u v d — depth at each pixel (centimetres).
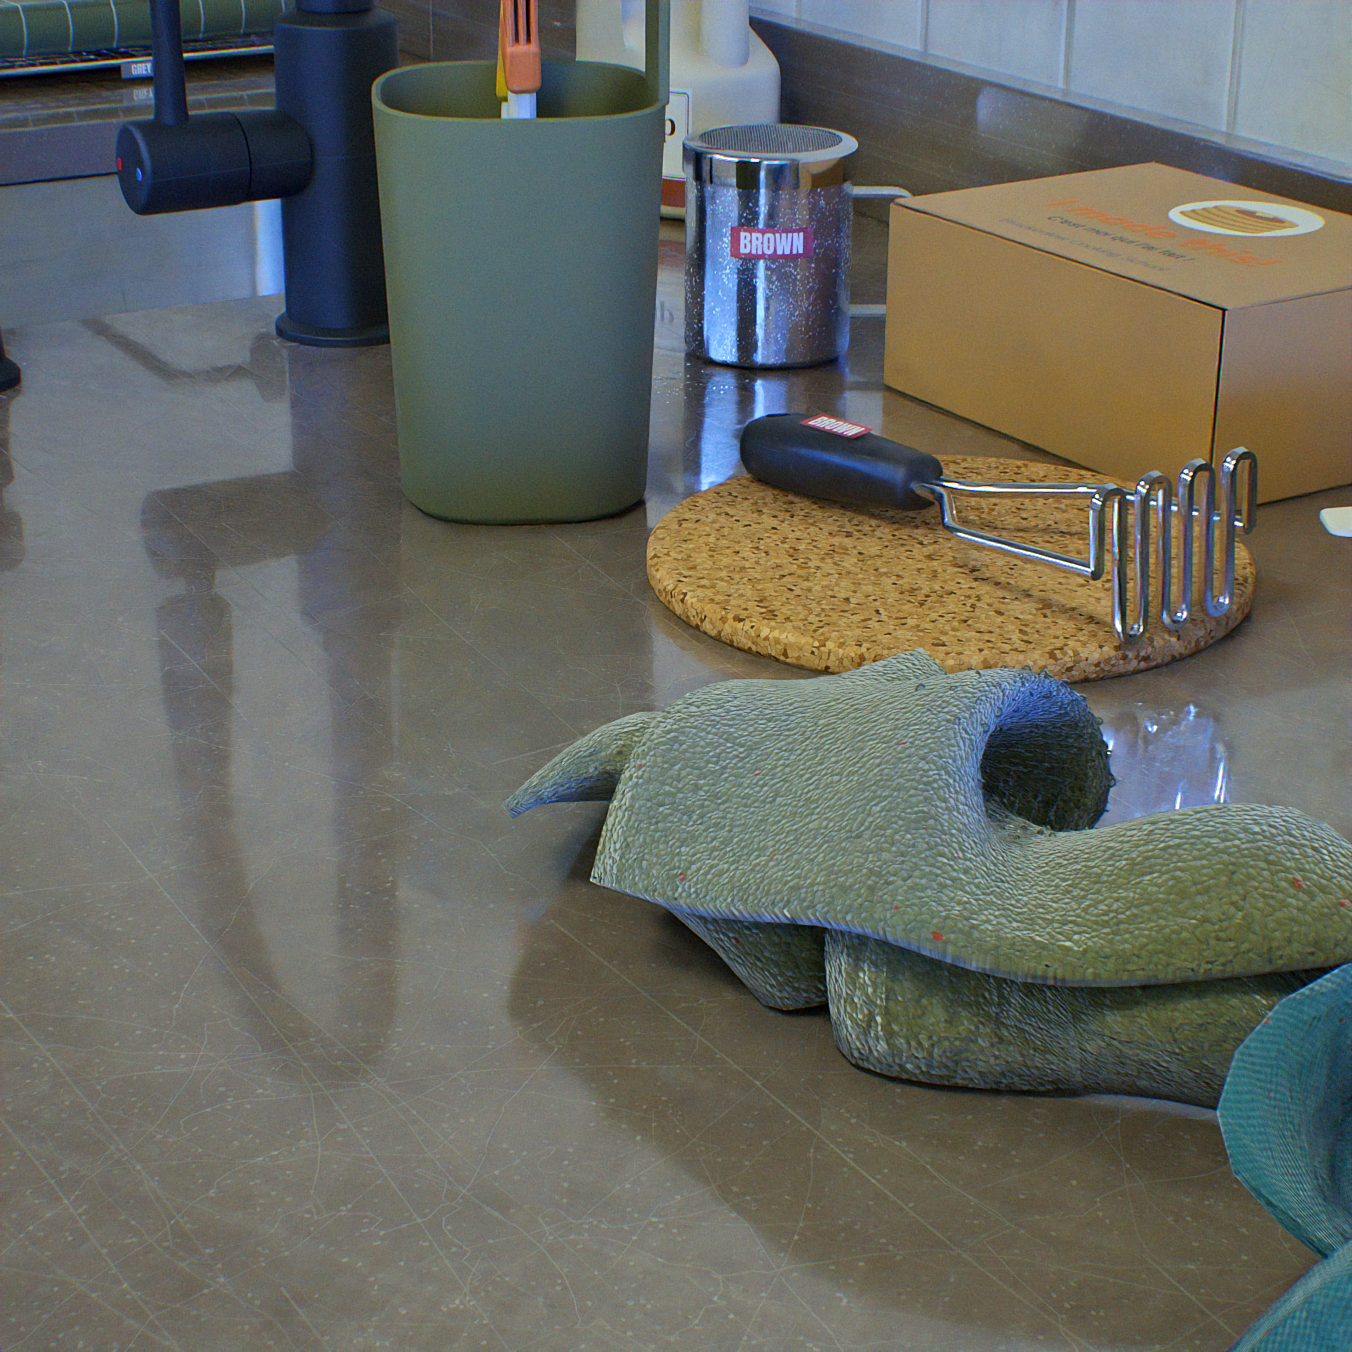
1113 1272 52.8
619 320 89.6
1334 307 93.1
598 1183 55.5
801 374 108.8
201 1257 53.0
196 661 80.8
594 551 89.8
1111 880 56.2
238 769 73.8
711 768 61.9
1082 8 119.9
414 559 89.0
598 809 71.7
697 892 59.5
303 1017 61.6
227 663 80.7
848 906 56.8
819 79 134.9
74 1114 57.8
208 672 80.1
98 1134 57.1
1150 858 56.2
